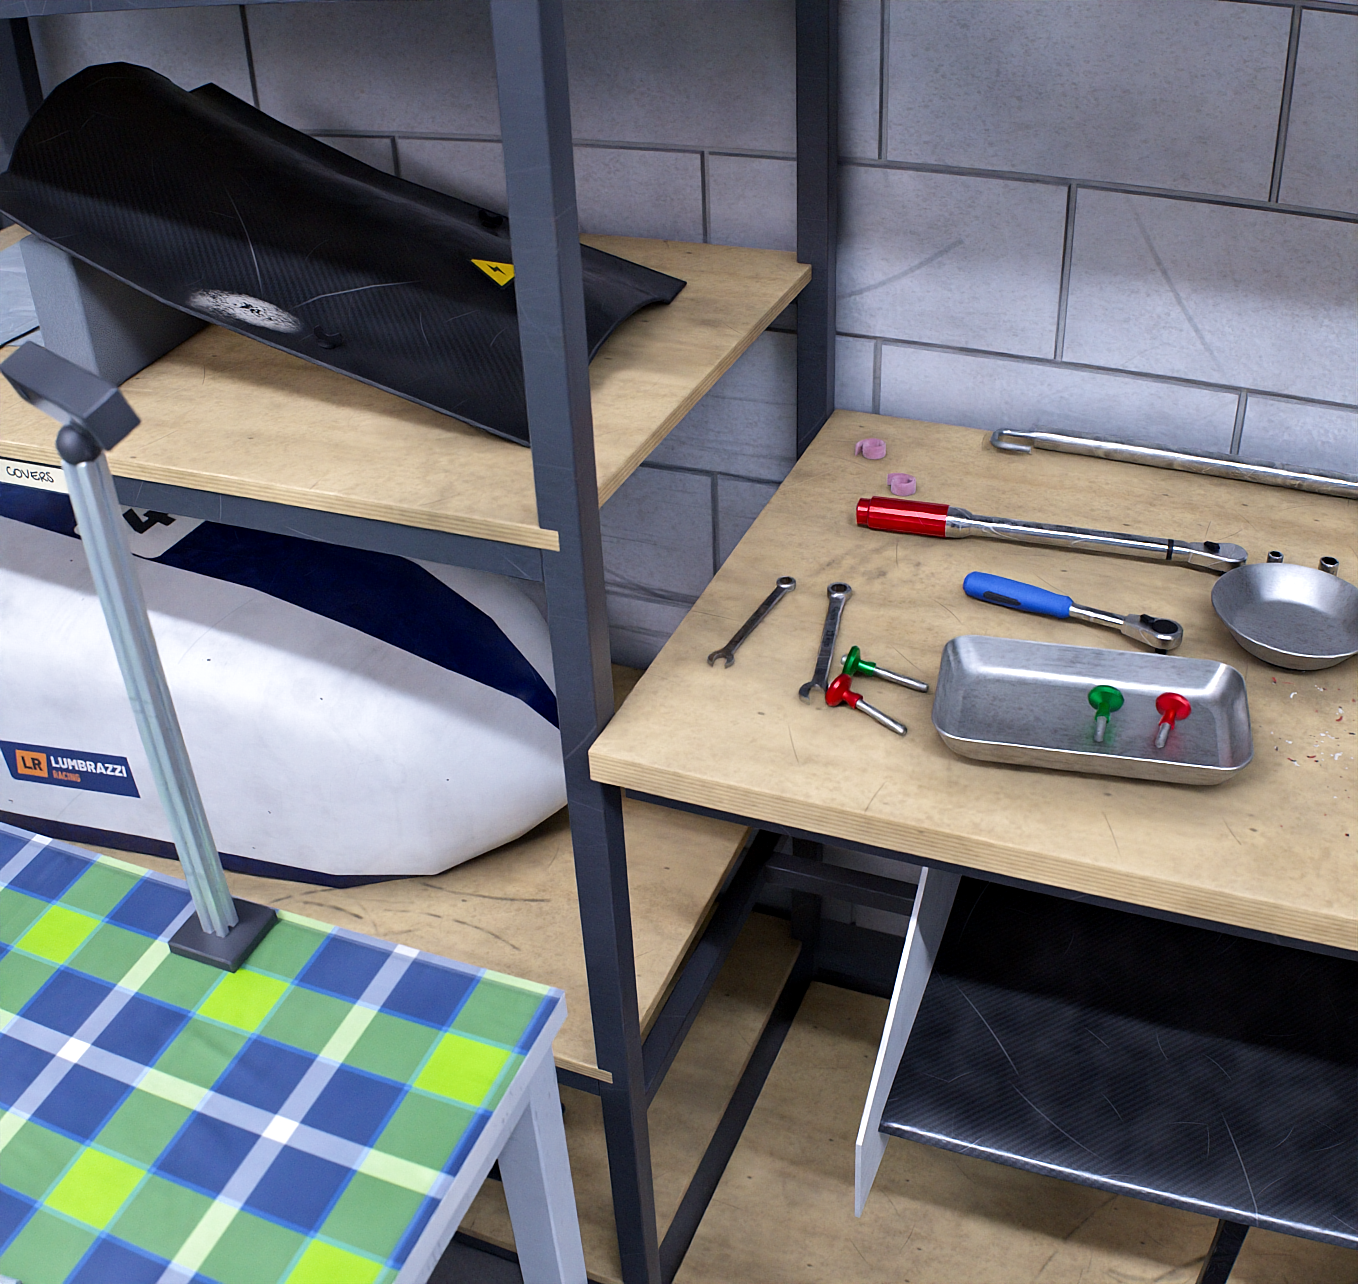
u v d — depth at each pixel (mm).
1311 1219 1132
